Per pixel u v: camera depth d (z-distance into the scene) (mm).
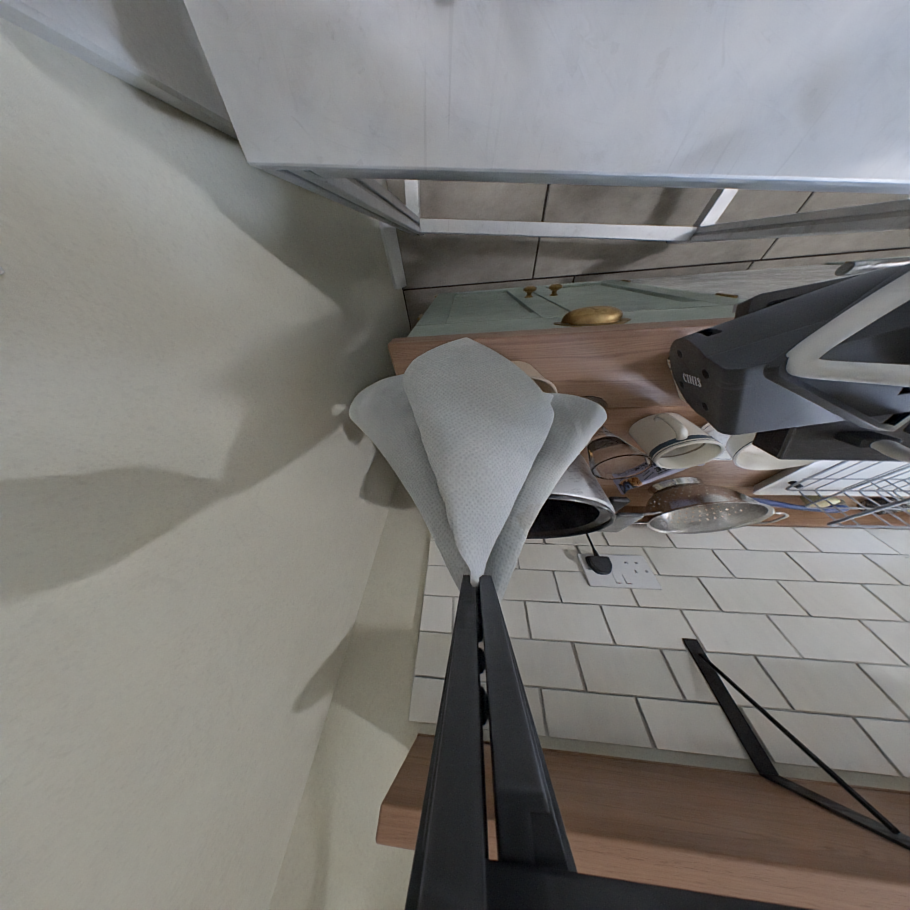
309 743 379
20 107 142
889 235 782
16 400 139
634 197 747
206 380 240
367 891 302
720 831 231
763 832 234
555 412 165
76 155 162
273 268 327
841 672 412
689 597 515
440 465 99
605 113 172
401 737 398
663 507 519
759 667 424
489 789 269
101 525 170
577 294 686
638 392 379
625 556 584
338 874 312
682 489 520
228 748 254
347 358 524
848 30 145
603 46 153
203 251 240
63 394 155
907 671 408
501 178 220
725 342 107
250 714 280
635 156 187
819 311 94
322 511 424
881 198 721
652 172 193
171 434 211
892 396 95
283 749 327
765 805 275
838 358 87
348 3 147
